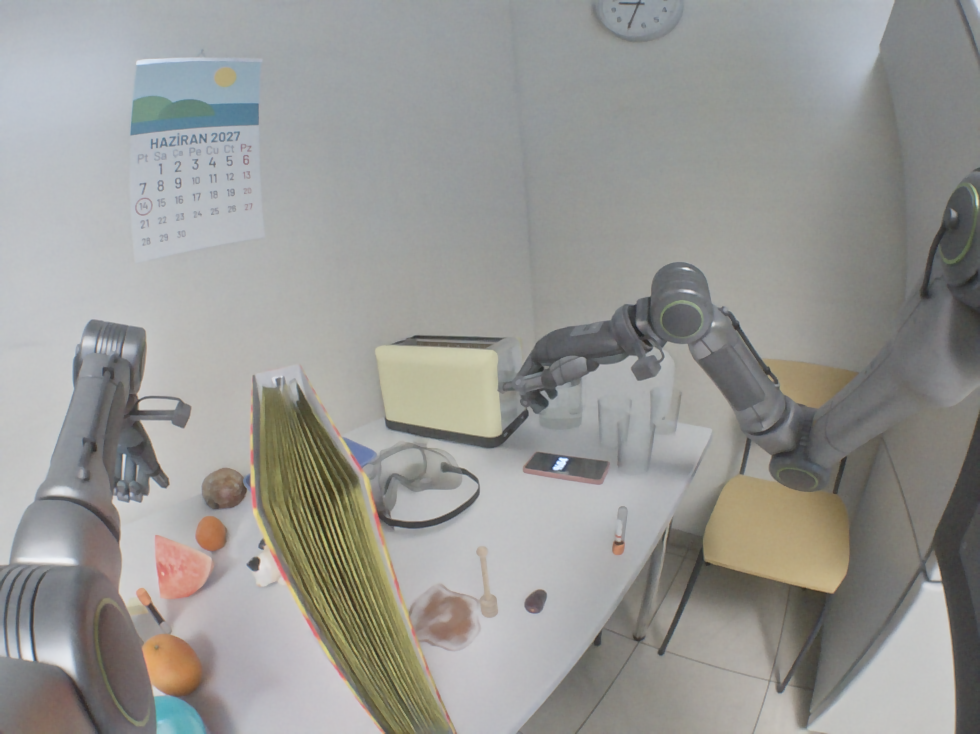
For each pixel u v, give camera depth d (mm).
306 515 176
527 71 1268
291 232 793
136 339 285
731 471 1199
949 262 153
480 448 838
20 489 328
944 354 178
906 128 503
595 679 880
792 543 747
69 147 347
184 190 576
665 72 975
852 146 695
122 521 520
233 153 640
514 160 1363
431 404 863
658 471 686
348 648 185
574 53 1132
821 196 811
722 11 771
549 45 1175
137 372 285
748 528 844
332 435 232
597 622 387
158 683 205
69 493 137
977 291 127
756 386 433
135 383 286
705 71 896
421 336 1011
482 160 1236
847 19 527
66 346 426
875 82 565
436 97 1038
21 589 58
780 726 554
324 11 687
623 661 927
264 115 671
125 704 71
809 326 936
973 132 226
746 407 454
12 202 274
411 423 907
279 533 156
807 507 852
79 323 445
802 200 853
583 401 1362
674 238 1146
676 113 1007
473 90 1148
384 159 950
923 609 324
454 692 308
